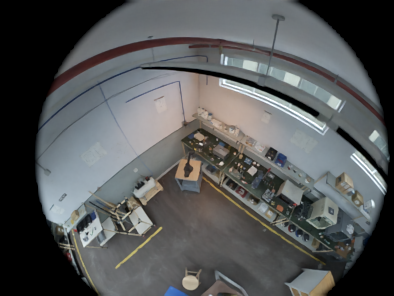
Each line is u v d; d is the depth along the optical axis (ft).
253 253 6.268
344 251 3.199
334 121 0.613
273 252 6.160
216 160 8.129
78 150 3.321
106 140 4.507
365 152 0.466
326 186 4.920
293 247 6.163
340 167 3.794
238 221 7.822
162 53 4.037
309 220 5.108
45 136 1.581
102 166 4.876
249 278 5.097
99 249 5.029
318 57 1.290
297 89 0.780
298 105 0.802
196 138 9.375
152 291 4.069
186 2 0.365
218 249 6.538
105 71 2.671
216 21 0.889
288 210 5.866
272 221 7.251
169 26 0.978
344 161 3.500
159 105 6.115
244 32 1.398
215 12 0.587
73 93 2.073
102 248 5.178
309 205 5.930
